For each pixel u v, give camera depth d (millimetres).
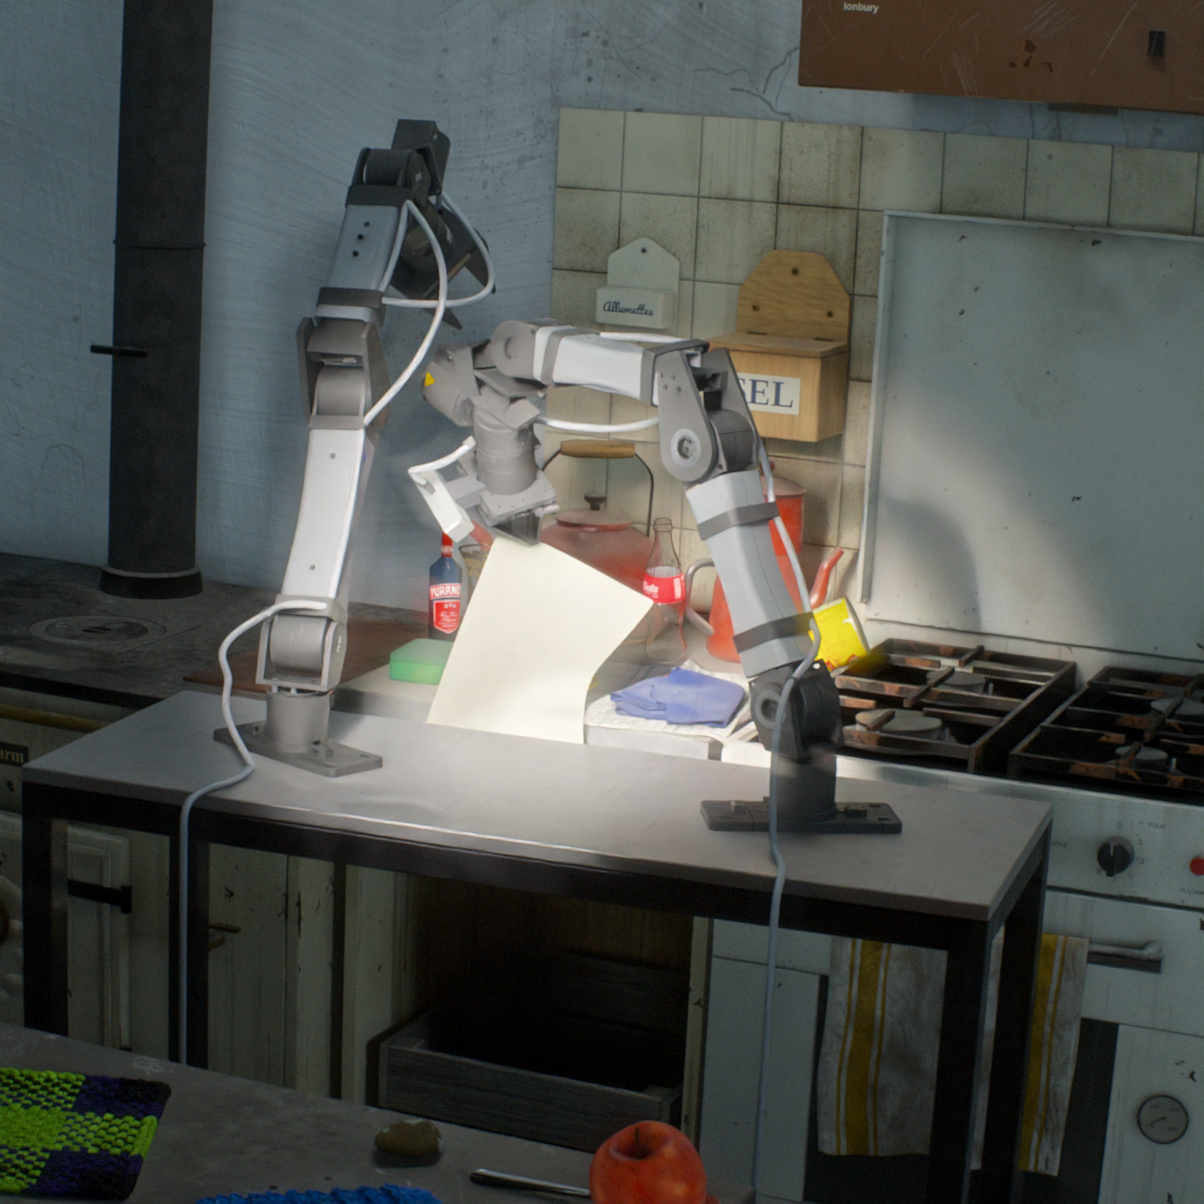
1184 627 3320
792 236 3507
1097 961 2830
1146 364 3300
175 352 3714
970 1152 2507
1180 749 2962
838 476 3532
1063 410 3347
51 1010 2767
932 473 3420
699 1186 1657
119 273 3706
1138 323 3298
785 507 3385
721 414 2692
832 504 3541
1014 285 3352
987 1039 2878
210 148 3815
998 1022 2808
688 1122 3148
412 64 3680
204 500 3907
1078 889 2890
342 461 2858
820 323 3498
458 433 3736
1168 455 3303
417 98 3684
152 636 3533
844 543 3543
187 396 3741
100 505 3976
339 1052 3354
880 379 3402
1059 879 2896
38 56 3902
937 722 3077
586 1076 3700
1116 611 3350
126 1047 3315
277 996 3247
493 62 3635
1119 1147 2913
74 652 3419
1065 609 3375
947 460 3411
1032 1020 2824
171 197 3668
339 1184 1732
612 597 3071
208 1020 3292
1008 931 2789
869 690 3221
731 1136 3090
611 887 2553
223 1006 3280
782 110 3492
